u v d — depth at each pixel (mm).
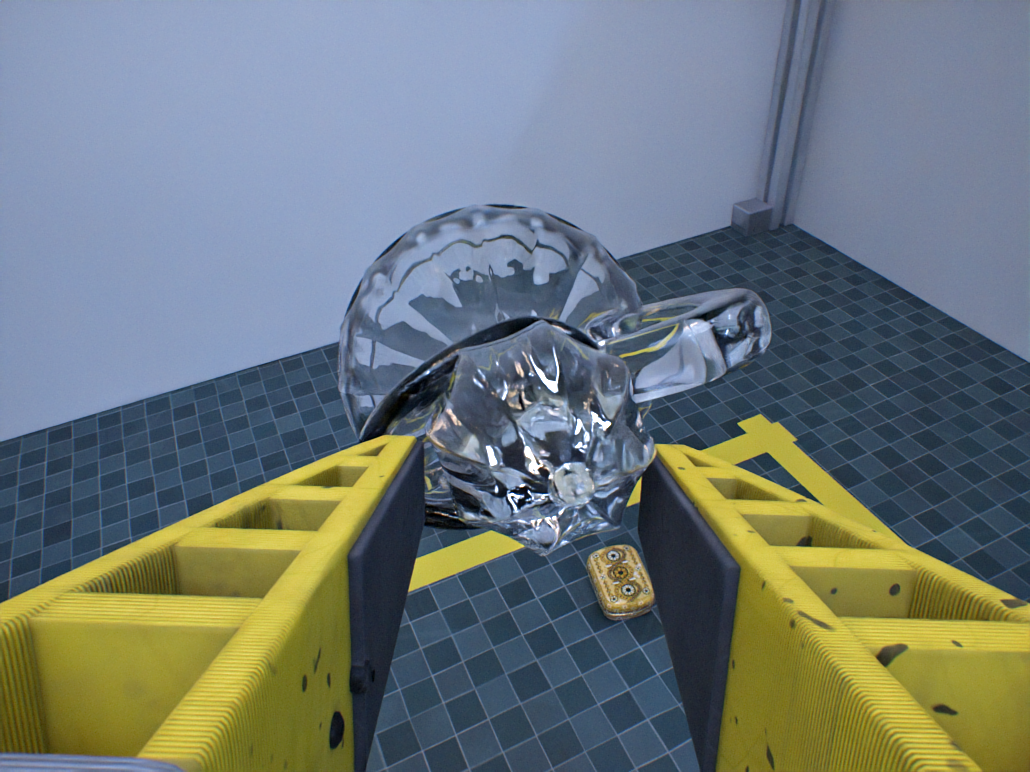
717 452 712
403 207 827
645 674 542
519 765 498
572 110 848
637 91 870
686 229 1024
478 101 795
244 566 57
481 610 592
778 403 761
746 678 55
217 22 652
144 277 750
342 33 700
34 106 630
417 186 820
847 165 929
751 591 55
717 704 61
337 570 55
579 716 521
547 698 533
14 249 685
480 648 566
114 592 50
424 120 781
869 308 882
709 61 888
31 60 611
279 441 759
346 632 58
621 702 527
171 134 687
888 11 811
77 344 759
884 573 56
